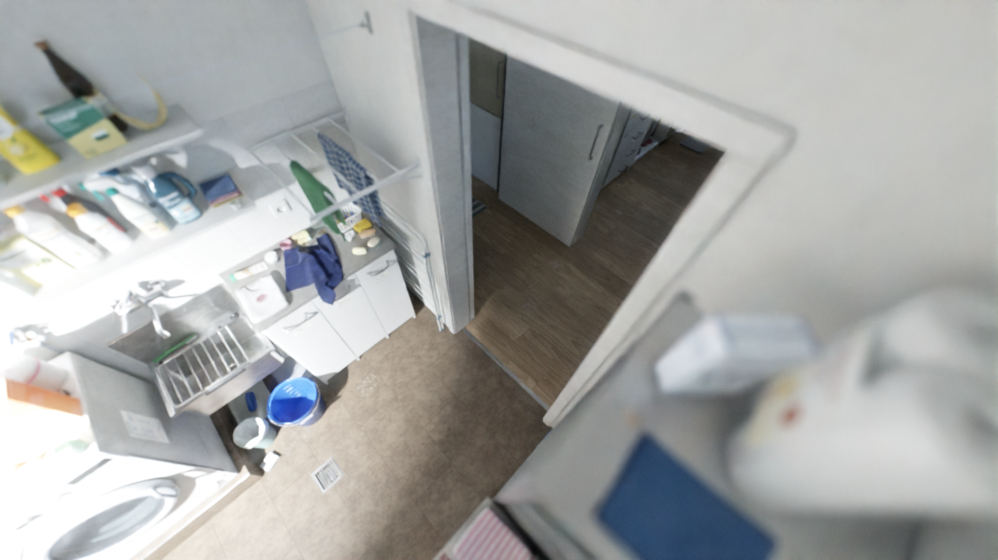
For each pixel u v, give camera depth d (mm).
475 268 2934
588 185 2528
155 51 1070
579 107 2202
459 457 2074
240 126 1365
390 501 1929
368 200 1503
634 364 549
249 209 1358
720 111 528
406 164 1469
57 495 1117
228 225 1568
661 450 470
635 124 3046
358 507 1907
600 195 3555
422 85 1059
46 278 1108
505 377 2378
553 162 2643
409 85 1088
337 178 1655
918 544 425
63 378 1279
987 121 361
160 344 1662
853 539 420
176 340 1710
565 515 427
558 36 657
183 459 1515
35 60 914
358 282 1875
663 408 509
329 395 2265
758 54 466
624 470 456
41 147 932
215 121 1295
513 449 2110
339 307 1886
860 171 461
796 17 420
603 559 404
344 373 2356
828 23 404
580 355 2493
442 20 828
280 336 1697
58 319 1309
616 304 2765
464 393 2303
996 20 323
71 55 954
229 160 1410
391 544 1815
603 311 2722
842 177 478
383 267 1952
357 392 2283
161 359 1691
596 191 2683
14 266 1033
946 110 378
